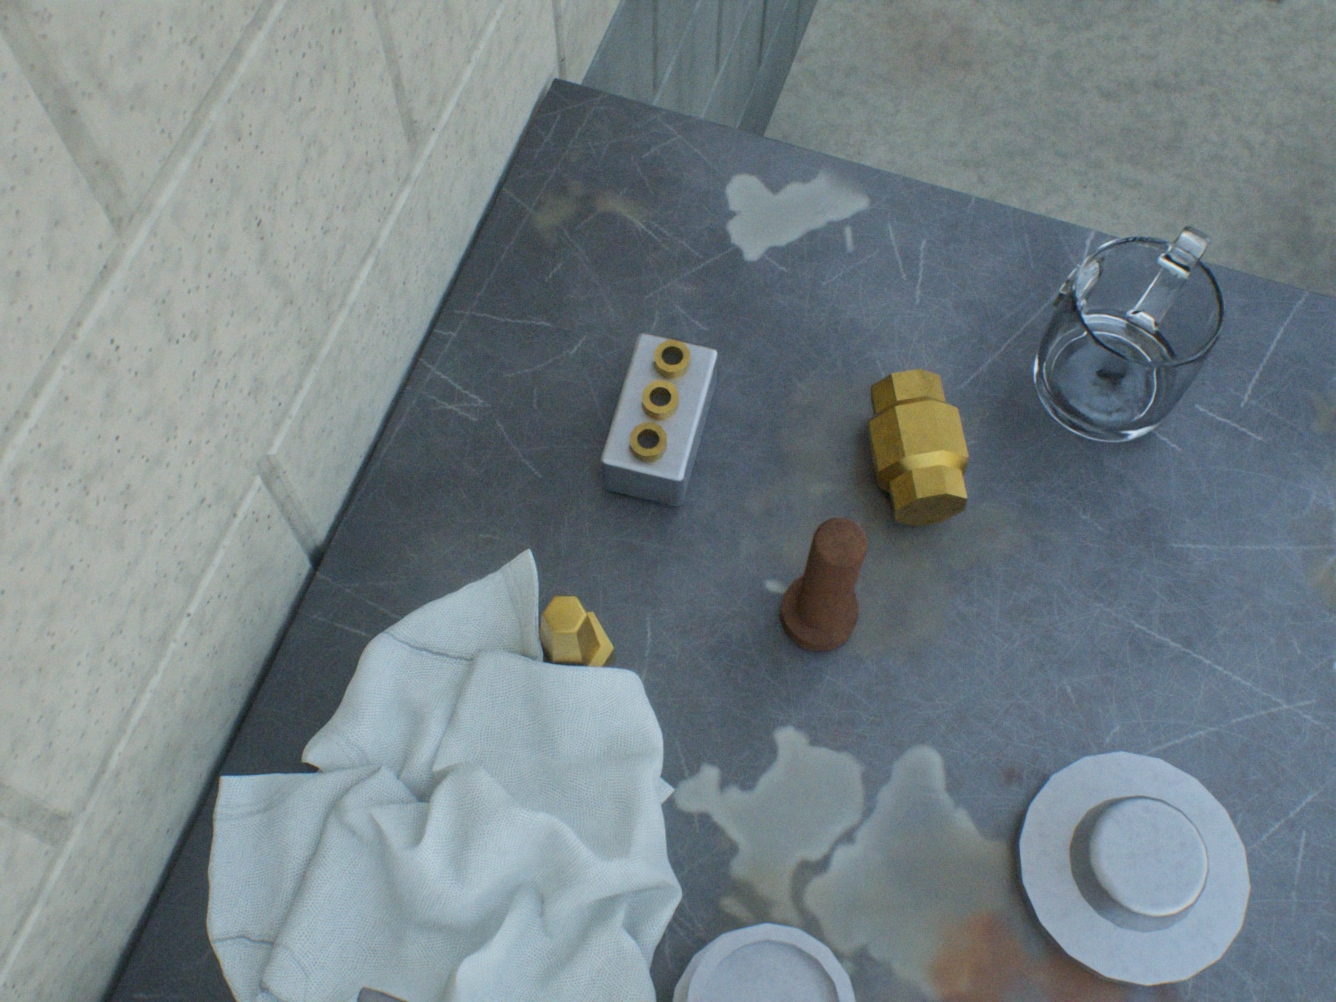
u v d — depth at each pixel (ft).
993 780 2.584
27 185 1.577
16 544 1.777
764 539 2.780
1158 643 2.691
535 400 2.907
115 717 2.177
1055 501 2.813
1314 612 2.716
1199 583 2.741
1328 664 2.674
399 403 2.905
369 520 2.798
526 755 2.580
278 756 2.604
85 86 1.624
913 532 2.786
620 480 2.756
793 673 2.668
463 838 2.364
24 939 2.118
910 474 2.674
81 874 2.232
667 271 3.035
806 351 2.954
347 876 2.442
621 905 2.427
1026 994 2.432
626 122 3.199
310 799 2.504
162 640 2.251
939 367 2.938
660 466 2.700
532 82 3.169
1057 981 2.441
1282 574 2.748
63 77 1.588
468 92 2.807
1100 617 2.713
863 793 2.575
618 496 2.818
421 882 2.354
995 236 3.071
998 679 2.662
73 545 1.907
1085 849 2.425
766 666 2.673
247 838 2.526
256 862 2.510
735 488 2.825
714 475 2.837
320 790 2.505
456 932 2.429
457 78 2.761
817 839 2.541
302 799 2.506
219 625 2.445
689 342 2.963
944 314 2.990
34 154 1.572
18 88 1.512
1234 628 2.703
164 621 2.237
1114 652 2.684
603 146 3.171
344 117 2.304
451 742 2.582
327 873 2.432
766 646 2.690
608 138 3.180
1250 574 2.749
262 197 2.120
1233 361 2.943
